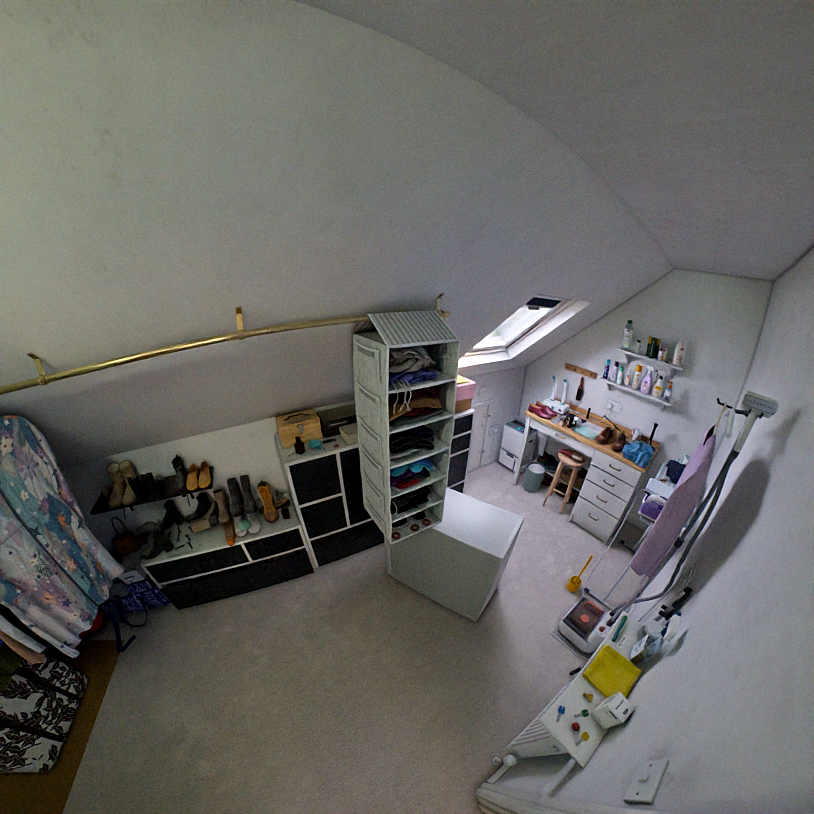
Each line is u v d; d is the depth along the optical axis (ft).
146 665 3.013
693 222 2.112
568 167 1.773
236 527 5.111
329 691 3.459
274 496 6.409
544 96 1.033
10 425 1.509
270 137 1.062
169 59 0.503
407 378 3.303
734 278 3.501
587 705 1.542
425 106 1.140
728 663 0.746
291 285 2.442
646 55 0.548
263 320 2.759
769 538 1.058
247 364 3.453
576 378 8.233
